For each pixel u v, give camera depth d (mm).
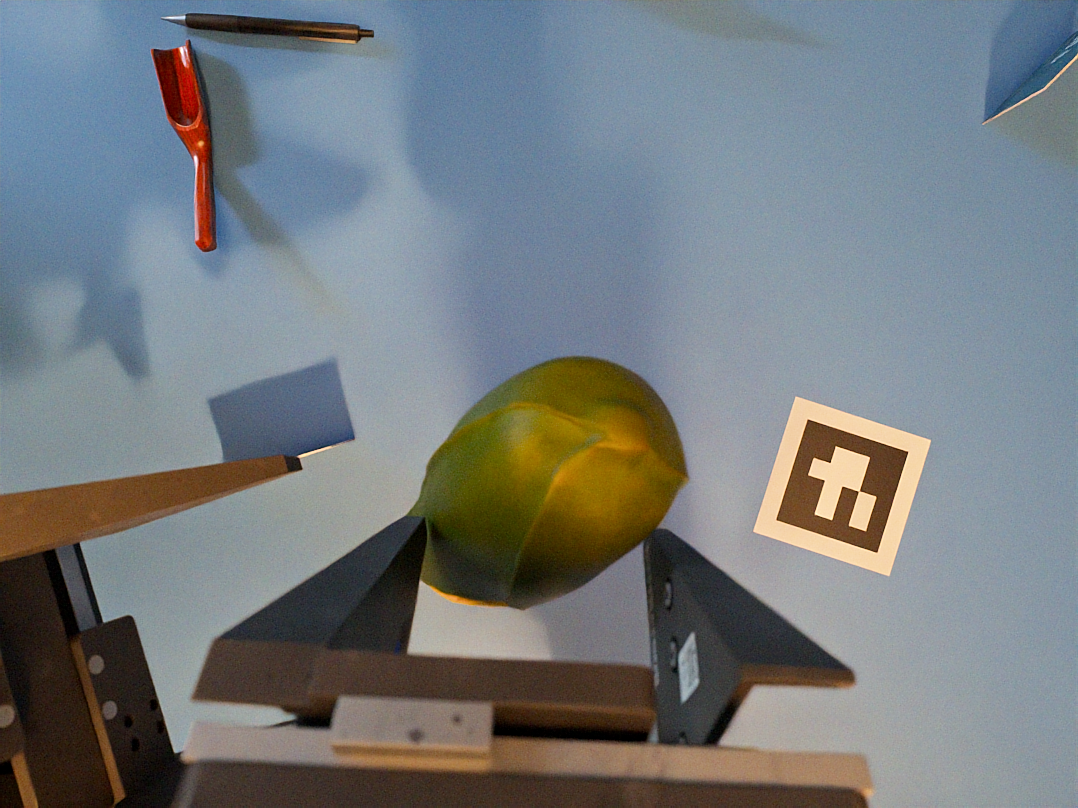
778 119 463
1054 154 462
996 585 453
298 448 456
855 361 458
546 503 158
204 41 465
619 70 464
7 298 459
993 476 456
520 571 177
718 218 461
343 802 96
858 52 464
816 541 454
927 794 449
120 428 457
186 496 211
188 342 458
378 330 459
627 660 452
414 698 102
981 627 453
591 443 157
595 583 453
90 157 462
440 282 460
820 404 457
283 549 454
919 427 457
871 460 456
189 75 461
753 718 451
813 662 115
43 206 461
